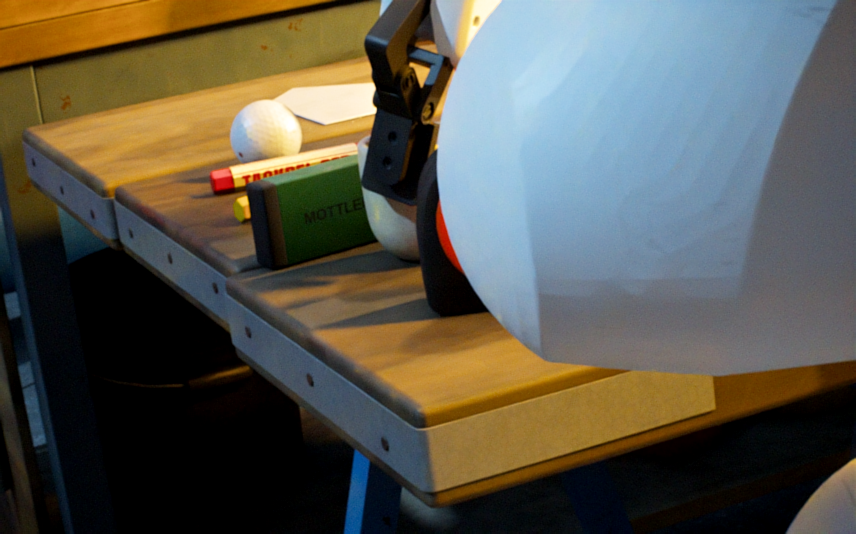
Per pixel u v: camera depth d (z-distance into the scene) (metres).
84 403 1.604
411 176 0.911
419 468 0.764
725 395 0.811
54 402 1.593
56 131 1.390
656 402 0.797
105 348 1.982
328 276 0.946
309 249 0.974
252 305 0.933
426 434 0.758
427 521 1.924
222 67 1.598
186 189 1.162
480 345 0.818
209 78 1.596
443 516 1.931
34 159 1.390
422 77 1.401
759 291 0.456
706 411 0.807
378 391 0.791
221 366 1.987
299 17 1.616
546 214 0.456
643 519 1.871
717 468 1.955
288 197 0.963
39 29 1.516
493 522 1.902
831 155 0.438
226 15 1.575
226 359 1.996
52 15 1.518
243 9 1.579
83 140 1.345
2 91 1.524
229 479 2.028
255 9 1.583
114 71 1.563
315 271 0.957
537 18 0.466
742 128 0.436
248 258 0.995
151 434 2.007
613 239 0.454
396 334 0.847
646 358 0.481
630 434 0.795
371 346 0.835
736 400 0.813
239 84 1.470
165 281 1.124
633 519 1.867
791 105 0.430
